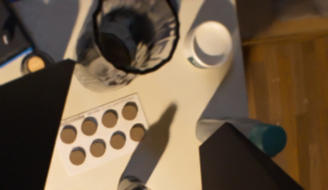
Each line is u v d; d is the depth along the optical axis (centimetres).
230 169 6.6
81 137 43.9
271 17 84.4
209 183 7.1
